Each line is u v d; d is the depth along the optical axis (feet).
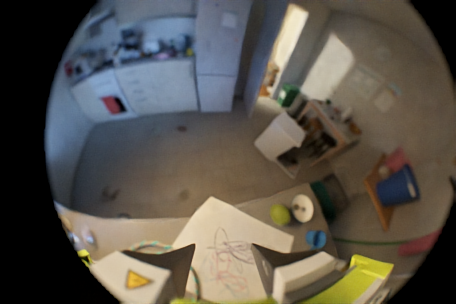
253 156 4.872
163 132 4.285
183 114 5.250
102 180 2.070
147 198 2.623
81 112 1.787
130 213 2.081
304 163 5.412
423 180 0.986
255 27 4.129
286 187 4.342
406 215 0.847
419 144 1.624
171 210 2.721
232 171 4.184
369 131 3.744
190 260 0.179
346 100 4.625
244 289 0.502
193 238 0.702
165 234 0.638
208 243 0.714
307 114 7.340
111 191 2.095
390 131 2.826
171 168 3.527
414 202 0.868
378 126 3.320
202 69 3.720
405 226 0.662
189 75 3.808
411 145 1.967
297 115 7.524
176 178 3.385
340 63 4.395
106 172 2.315
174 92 4.130
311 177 4.977
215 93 4.846
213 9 2.091
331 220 3.029
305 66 6.685
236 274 0.590
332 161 5.812
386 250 0.624
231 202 3.470
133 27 1.951
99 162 2.309
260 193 3.930
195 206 3.055
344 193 3.937
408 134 2.080
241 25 2.777
